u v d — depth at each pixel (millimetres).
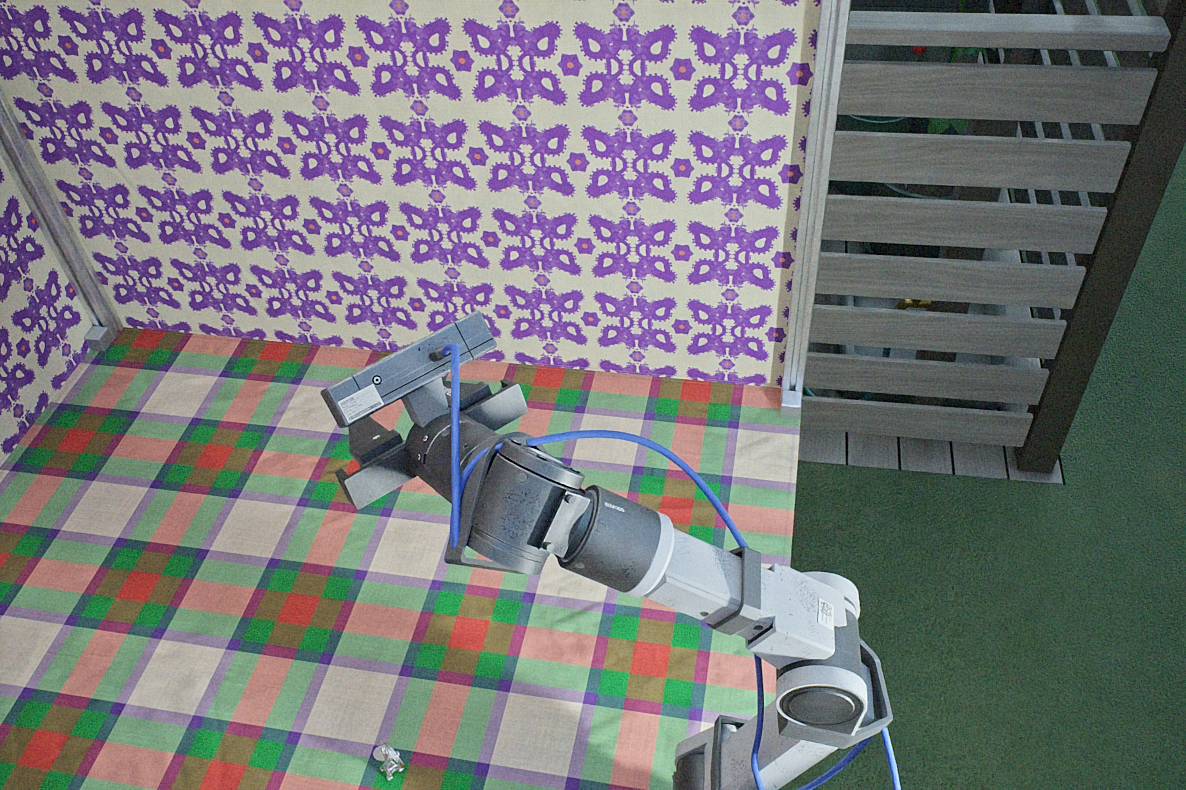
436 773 1108
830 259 1993
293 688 1190
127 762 1139
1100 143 1731
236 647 1233
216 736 1154
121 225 1502
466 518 643
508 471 634
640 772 1095
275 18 1209
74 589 1308
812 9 1078
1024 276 1944
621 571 653
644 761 1103
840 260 1991
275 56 1246
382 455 746
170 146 1378
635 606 1239
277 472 1425
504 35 1168
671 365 1489
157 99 1327
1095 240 1863
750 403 1462
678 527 1317
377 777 1109
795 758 814
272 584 1294
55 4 1254
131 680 1211
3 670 1231
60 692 1206
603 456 1409
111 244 1535
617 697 1157
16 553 1354
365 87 1253
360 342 1583
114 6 1240
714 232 1307
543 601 1252
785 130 1185
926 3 2884
